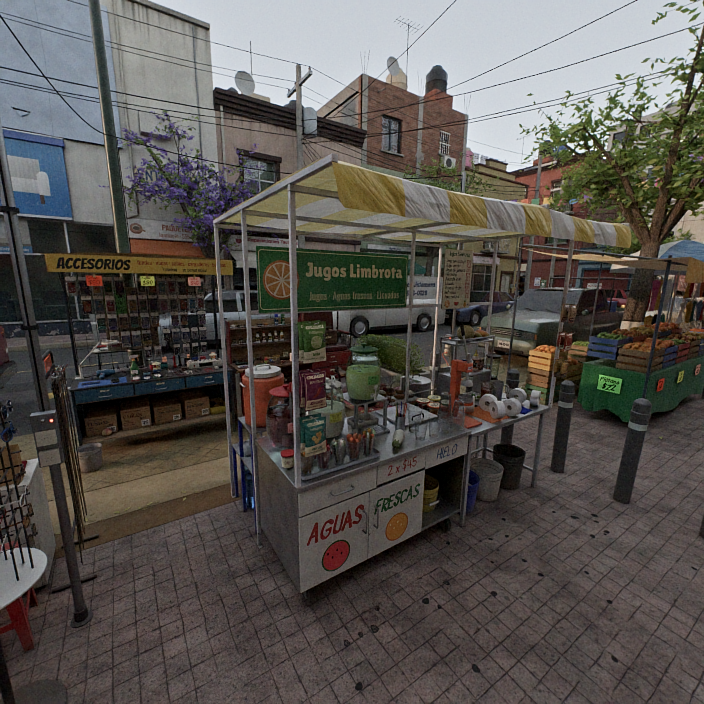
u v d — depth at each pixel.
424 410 2.781
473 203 1.559
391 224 2.670
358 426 2.457
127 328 4.035
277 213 2.138
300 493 1.791
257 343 4.738
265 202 1.979
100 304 3.823
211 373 4.050
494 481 2.969
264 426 2.518
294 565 1.940
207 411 4.259
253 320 4.747
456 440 2.425
